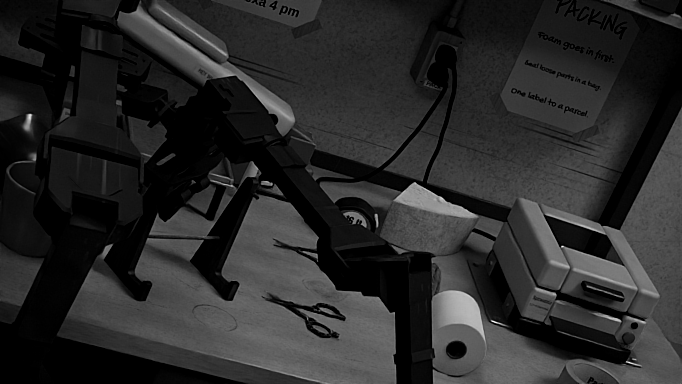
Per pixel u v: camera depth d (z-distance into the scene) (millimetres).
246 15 2512
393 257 1626
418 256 1667
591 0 2601
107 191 1422
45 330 1503
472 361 2099
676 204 2816
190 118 1822
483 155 2702
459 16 2576
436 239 2455
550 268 2275
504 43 2612
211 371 1921
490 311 2351
